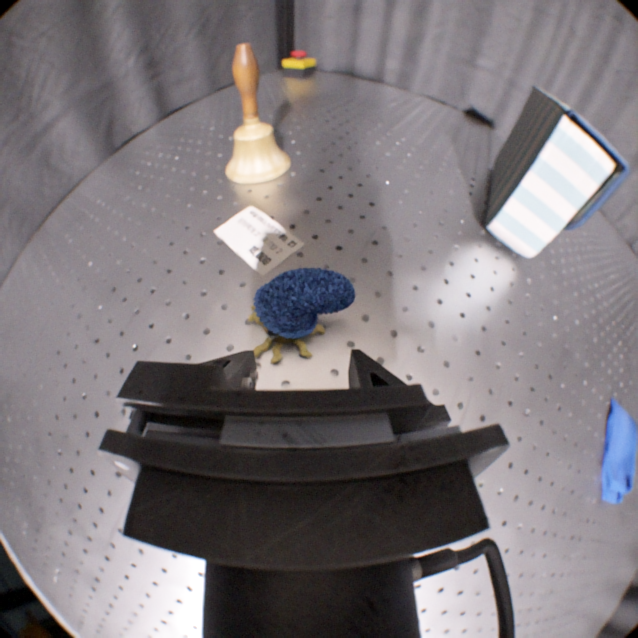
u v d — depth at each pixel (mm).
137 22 133
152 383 60
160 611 83
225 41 332
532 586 85
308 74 478
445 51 318
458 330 194
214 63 369
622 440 130
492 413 167
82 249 224
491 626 70
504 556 112
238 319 192
